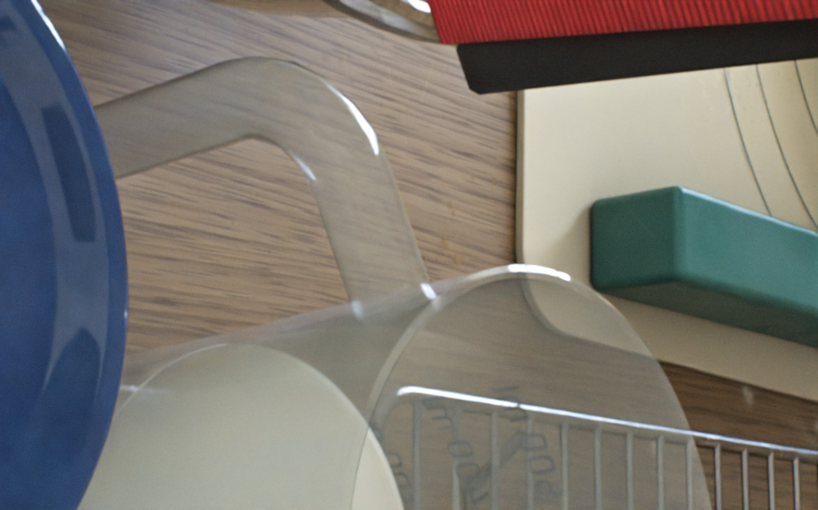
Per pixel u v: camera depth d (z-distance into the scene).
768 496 0.573
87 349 0.289
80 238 0.292
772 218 0.571
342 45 0.489
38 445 0.282
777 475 0.618
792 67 0.652
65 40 0.422
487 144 0.528
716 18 0.050
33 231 0.287
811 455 0.591
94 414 0.287
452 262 0.511
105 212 0.294
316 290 0.471
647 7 0.054
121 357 0.293
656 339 0.572
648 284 0.539
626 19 0.055
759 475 0.610
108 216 0.294
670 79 0.595
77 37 0.425
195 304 0.441
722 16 0.050
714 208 0.547
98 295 0.292
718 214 0.548
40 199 0.289
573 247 0.547
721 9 0.050
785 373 0.624
